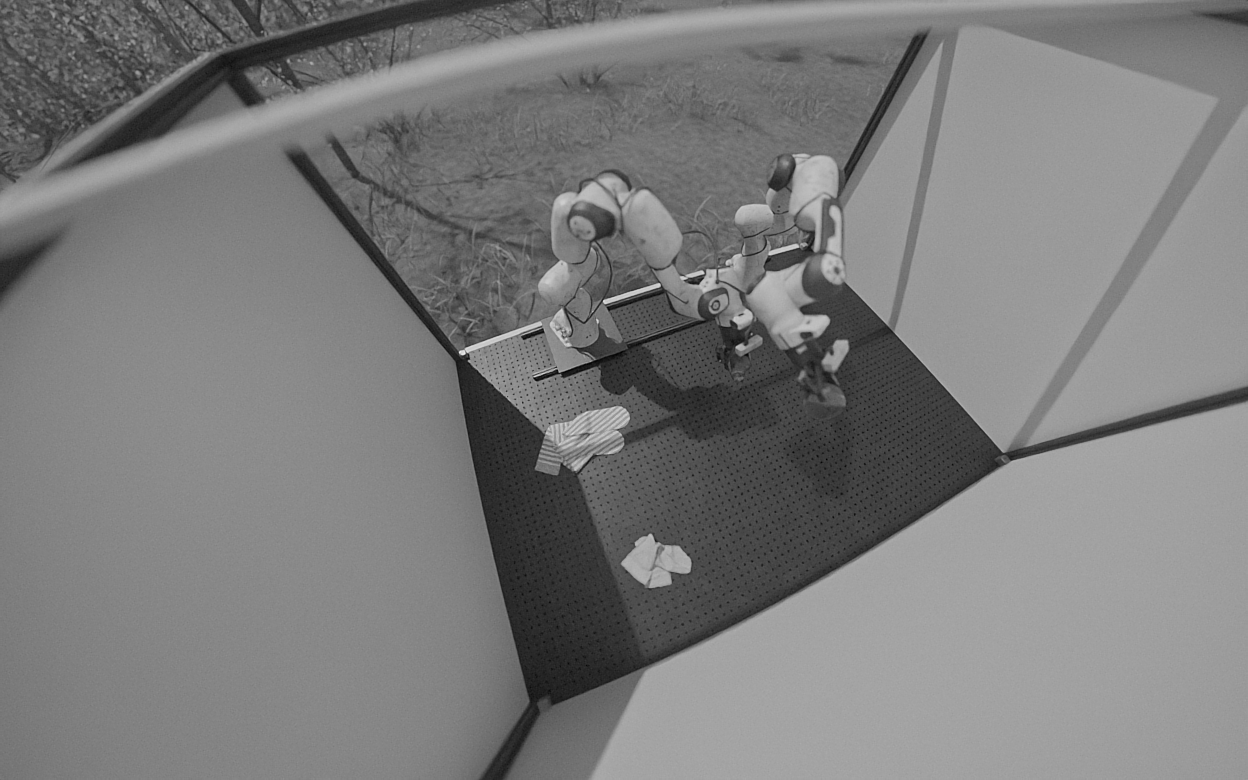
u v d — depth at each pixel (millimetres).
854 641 515
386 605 479
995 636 363
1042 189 736
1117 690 233
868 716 348
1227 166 483
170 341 300
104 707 178
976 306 982
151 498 246
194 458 291
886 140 1056
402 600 520
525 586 946
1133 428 695
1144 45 516
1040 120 691
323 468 462
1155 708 207
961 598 473
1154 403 663
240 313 398
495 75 190
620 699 689
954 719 289
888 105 998
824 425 1135
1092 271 700
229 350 367
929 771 254
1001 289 900
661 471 1097
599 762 482
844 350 686
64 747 157
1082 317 745
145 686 200
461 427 1158
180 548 254
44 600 171
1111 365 718
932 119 904
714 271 871
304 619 342
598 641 869
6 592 159
